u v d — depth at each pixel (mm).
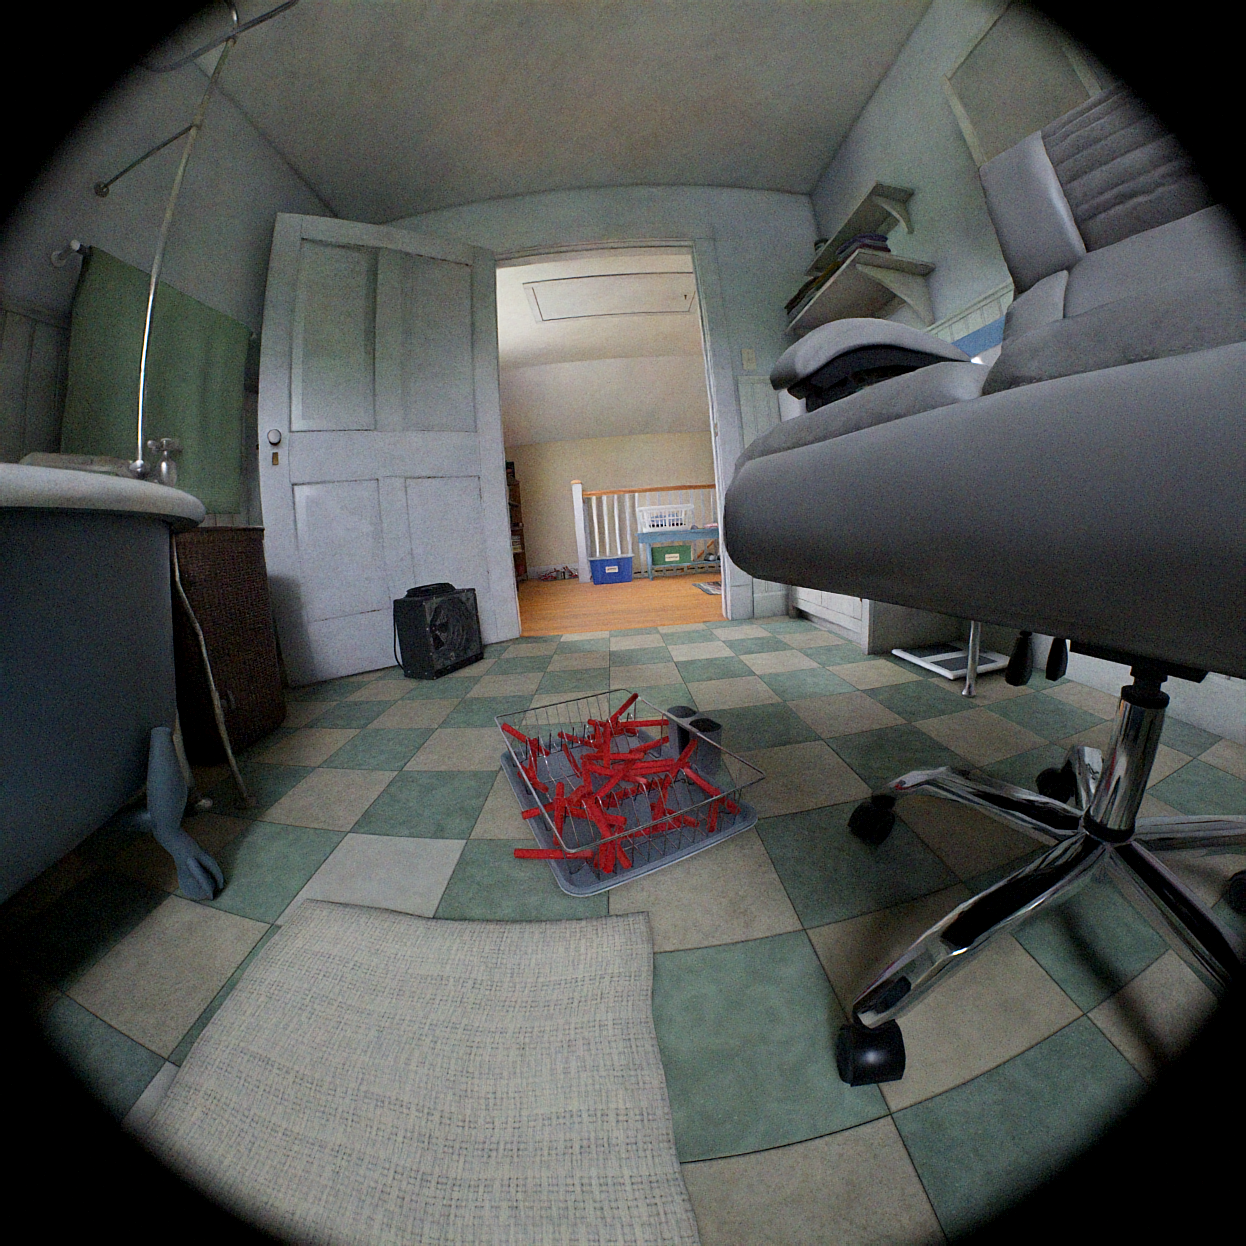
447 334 1726
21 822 180
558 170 1644
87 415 584
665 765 762
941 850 474
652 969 377
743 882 503
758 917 440
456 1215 130
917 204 1113
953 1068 199
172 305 769
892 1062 204
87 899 324
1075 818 290
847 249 1223
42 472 212
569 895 508
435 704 1260
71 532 280
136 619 395
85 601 303
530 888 522
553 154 1526
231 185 905
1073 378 90
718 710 1083
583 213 1828
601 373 4532
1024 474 101
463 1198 145
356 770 850
